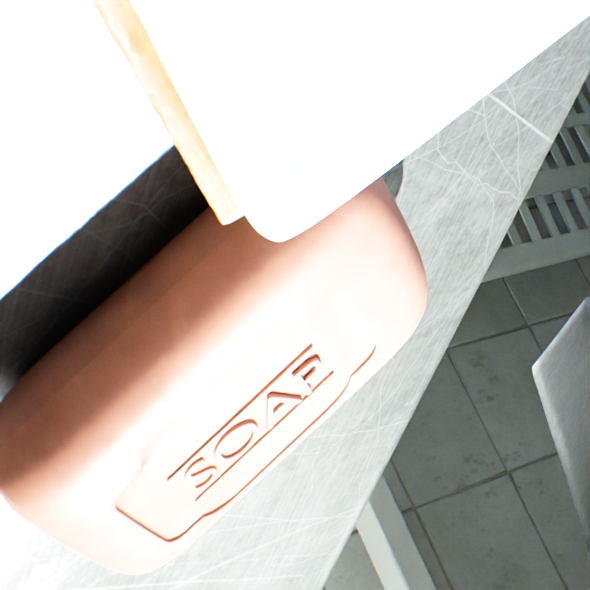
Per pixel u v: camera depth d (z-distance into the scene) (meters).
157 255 0.261
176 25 0.157
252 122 0.182
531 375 1.702
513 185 0.341
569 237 1.648
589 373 0.063
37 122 0.226
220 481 0.285
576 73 0.324
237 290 0.254
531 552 1.534
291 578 0.418
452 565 1.463
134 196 0.254
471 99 0.205
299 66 0.199
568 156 2.019
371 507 1.355
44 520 0.258
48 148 0.232
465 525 1.505
